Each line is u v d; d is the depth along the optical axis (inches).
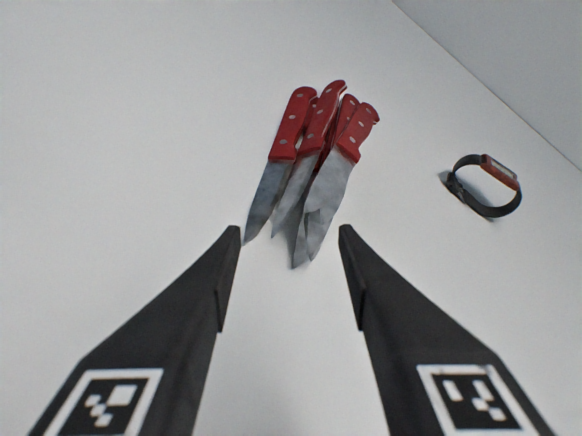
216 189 10.22
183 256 8.56
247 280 8.98
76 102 9.73
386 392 2.90
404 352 2.75
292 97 14.24
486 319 12.41
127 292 7.52
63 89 9.78
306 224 10.11
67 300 6.94
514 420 2.22
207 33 14.75
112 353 2.74
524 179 21.57
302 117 13.09
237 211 10.11
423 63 25.58
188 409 2.71
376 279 3.77
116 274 7.63
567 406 11.74
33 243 7.25
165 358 2.69
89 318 6.94
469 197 16.62
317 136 11.80
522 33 26.82
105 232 8.04
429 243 13.45
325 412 7.98
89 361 2.67
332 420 7.95
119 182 8.92
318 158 12.11
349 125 12.01
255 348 8.08
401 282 3.71
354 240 4.74
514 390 2.44
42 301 6.75
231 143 11.61
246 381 7.59
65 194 8.13
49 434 2.15
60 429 2.17
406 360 2.68
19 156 8.15
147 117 10.59
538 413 2.31
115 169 9.08
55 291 6.94
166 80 11.92
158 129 10.52
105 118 9.87
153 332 2.96
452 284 12.66
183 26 14.23
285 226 10.61
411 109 19.93
